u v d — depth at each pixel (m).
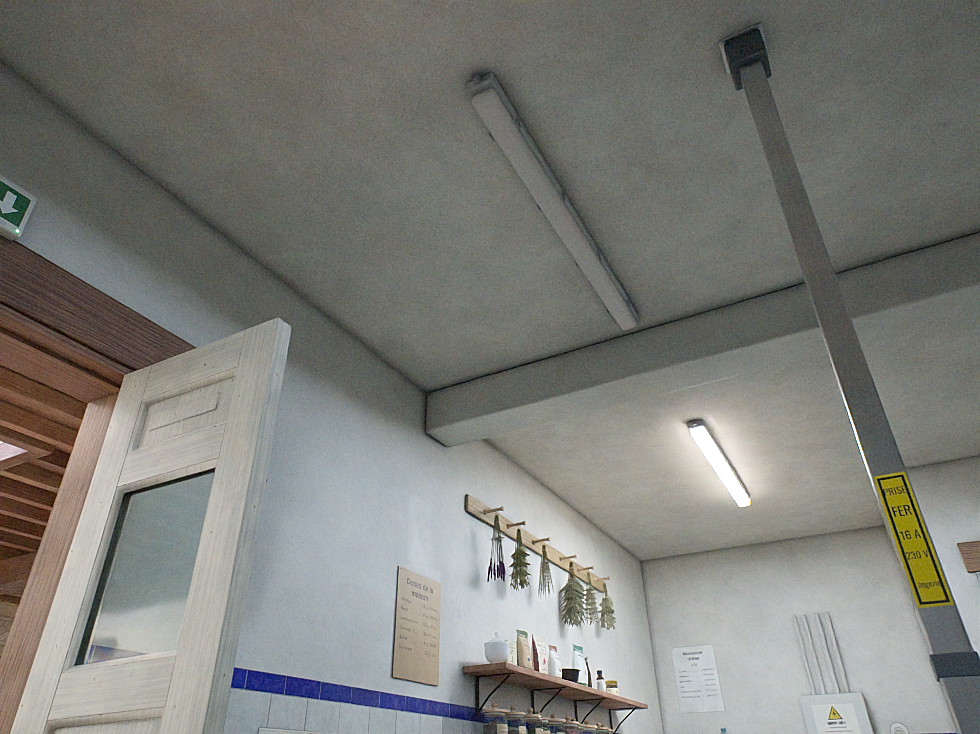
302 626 2.091
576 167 2.017
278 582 2.051
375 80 1.762
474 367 2.957
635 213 2.182
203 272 2.113
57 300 1.653
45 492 4.913
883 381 3.117
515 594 3.407
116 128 1.880
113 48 1.683
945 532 3.742
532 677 2.941
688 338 2.612
